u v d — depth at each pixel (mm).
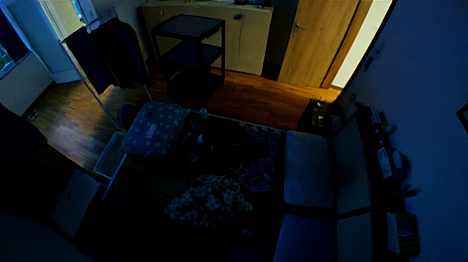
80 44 979
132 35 1294
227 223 1072
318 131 1502
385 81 1020
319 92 2603
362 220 745
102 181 1626
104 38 1123
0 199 572
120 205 1045
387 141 903
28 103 2304
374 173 811
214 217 1053
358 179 901
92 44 1090
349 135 1130
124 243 829
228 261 920
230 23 2120
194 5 1998
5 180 618
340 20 1680
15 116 634
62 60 2401
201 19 1775
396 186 719
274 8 2123
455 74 433
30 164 809
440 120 523
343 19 1658
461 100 405
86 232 959
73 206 1024
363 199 798
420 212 533
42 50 2124
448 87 478
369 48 1238
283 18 2205
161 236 1001
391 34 934
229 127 924
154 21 2315
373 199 757
